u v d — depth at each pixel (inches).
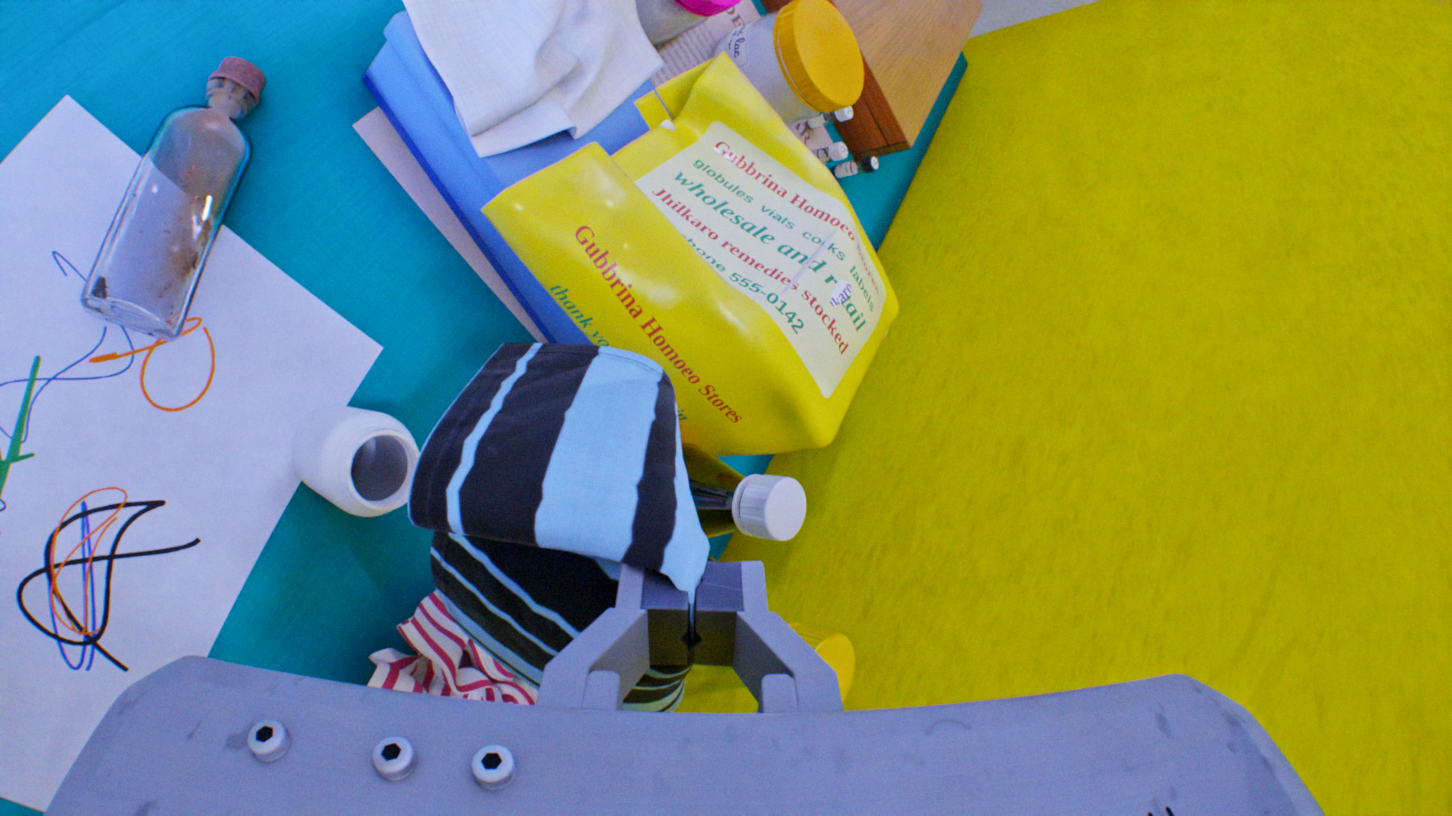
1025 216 24.35
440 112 11.28
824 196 15.07
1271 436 12.99
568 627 6.09
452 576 6.91
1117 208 21.58
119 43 8.34
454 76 10.64
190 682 3.12
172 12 9.01
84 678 7.84
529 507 5.20
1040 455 16.79
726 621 4.92
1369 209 14.79
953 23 29.18
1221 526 12.48
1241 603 11.14
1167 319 17.14
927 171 31.25
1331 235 15.19
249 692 3.18
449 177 13.00
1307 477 11.83
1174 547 12.88
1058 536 14.87
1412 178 14.33
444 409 13.77
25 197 7.40
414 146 12.82
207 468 9.95
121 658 8.40
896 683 14.60
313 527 11.47
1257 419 13.50
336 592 11.71
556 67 12.13
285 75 10.88
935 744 3.43
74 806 2.19
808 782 3.20
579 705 3.88
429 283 13.53
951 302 23.34
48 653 7.43
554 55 12.02
